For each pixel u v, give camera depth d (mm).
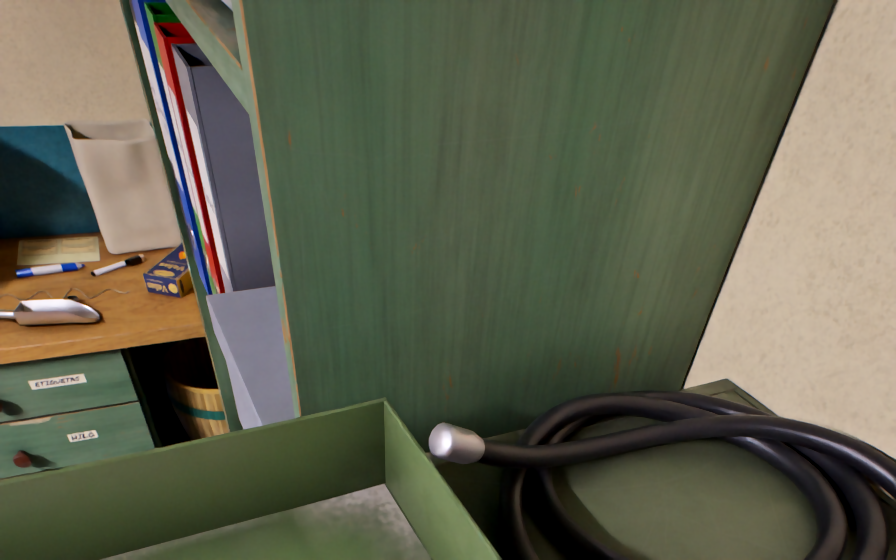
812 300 415
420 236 359
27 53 1402
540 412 483
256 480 351
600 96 349
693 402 440
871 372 394
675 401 442
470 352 422
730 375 484
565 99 343
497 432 480
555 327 435
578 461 397
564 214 384
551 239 391
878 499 377
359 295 368
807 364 428
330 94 302
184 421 1702
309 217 331
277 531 362
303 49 288
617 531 373
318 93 300
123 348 1388
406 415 436
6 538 315
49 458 1471
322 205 330
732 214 431
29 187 1534
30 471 1476
